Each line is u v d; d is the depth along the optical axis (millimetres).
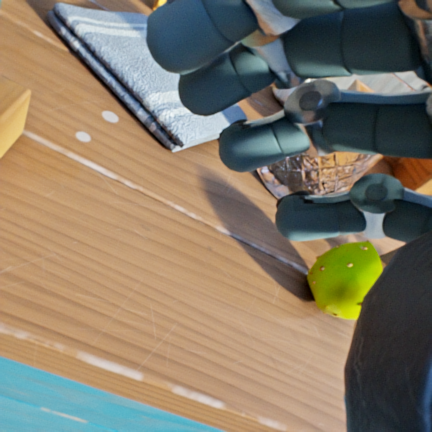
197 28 74
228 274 274
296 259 327
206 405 207
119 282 224
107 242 238
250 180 371
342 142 95
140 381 197
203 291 252
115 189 270
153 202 282
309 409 235
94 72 352
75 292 206
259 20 73
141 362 200
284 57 87
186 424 306
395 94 89
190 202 304
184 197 304
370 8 71
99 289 215
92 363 190
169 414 295
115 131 312
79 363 191
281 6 65
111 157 290
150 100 319
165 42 77
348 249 276
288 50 84
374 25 71
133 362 198
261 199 359
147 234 259
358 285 259
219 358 226
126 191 275
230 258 286
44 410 329
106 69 340
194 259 266
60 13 345
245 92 97
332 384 258
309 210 103
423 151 84
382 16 69
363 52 74
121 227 251
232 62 92
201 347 224
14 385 295
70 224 232
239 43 91
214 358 224
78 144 280
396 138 85
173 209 288
